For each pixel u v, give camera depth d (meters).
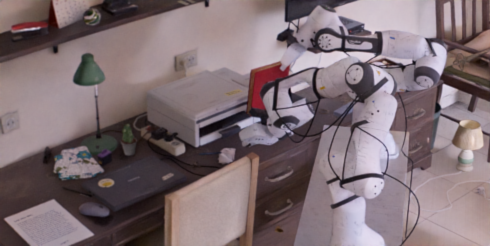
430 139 4.914
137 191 3.089
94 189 3.071
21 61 3.114
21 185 3.084
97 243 2.899
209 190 2.954
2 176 3.124
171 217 2.844
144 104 3.707
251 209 3.224
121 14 3.226
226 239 3.181
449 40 5.495
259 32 4.126
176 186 3.192
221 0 3.852
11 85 3.113
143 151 3.398
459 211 4.612
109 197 3.035
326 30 3.355
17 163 3.219
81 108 3.433
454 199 4.716
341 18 4.409
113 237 2.952
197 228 2.996
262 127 3.268
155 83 3.716
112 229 2.912
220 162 3.372
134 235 3.033
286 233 3.759
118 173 3.186
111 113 3.574
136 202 3.068
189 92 3.557
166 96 3.506
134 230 3.024
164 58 3.706
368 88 2.912
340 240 3.032
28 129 3.249
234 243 3.359
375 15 4.799
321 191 3.480
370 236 3.065
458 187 4.831
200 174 3.284
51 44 2.952
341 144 3.842
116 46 3.469
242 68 4.123
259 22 4.100
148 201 3.082
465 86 5.029
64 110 3.365
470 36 5.294
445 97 5.688
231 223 3.161
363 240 3.041
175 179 3.189
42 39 2.958
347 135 3.921
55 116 3.338
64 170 3.176
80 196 3.063
